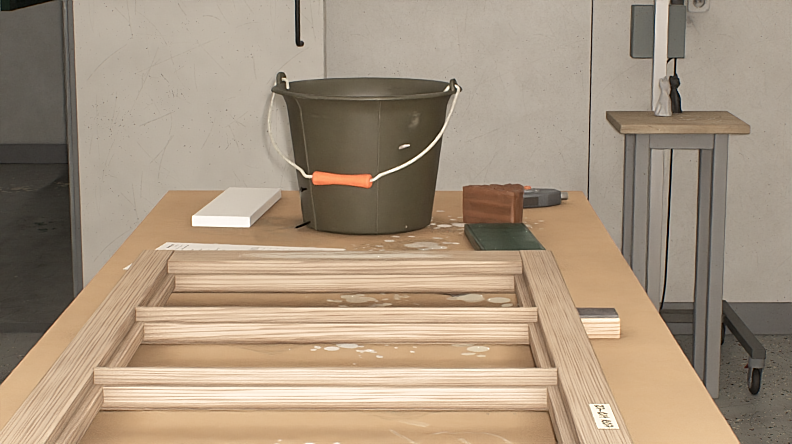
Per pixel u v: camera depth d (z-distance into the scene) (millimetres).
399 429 1718
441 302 2278
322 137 2718
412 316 1932
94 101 5267
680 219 5440
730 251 5458
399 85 2942
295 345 2052
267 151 5194
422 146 2742
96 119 5277
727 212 5434
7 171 8985
